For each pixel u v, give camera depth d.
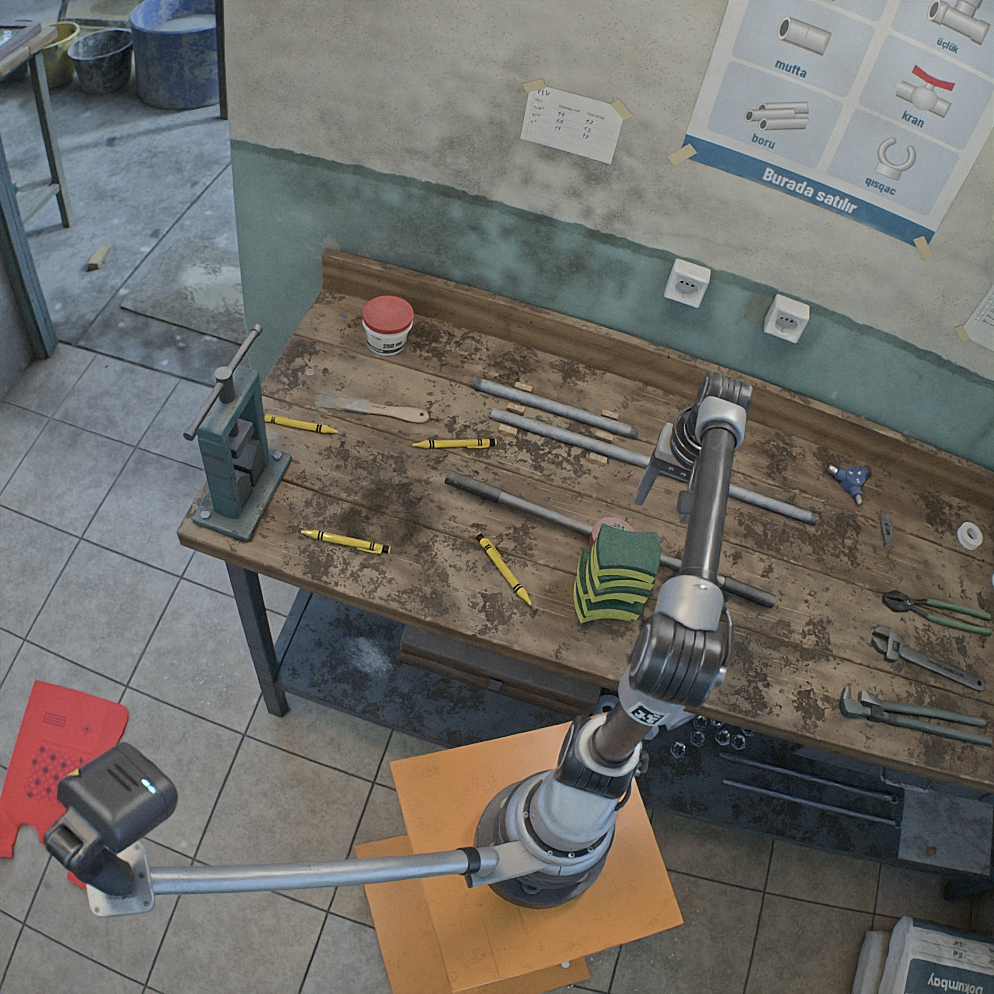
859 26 0.928
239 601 1.492
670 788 1.797
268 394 1.429
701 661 0.631
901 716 1.242
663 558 1.325
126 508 2.225
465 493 1.373
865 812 1.813
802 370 1.457
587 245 1.381
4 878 1.632
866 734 1.234
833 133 1.076
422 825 1.096
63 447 2.301
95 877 0.545
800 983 1.772
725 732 1.881
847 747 1.223
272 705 1.924
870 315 1.313
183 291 2.692
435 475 1.384
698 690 0.631
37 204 2.575
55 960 1.557
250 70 1.242
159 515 2.230
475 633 1.242
